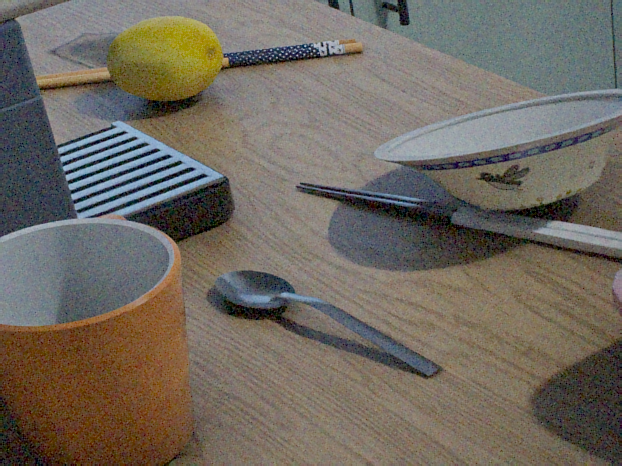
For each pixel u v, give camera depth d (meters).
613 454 0.593
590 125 0.699
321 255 0.757
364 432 0.626
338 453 0.615
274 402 0.652
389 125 0.877
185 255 0.774
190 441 0.635
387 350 0.666
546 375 0.645
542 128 0.800
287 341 0.693
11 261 0.626
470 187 0.736
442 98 0.901
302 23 1.032
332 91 0.929
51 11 1.113
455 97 0.900
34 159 0.706
